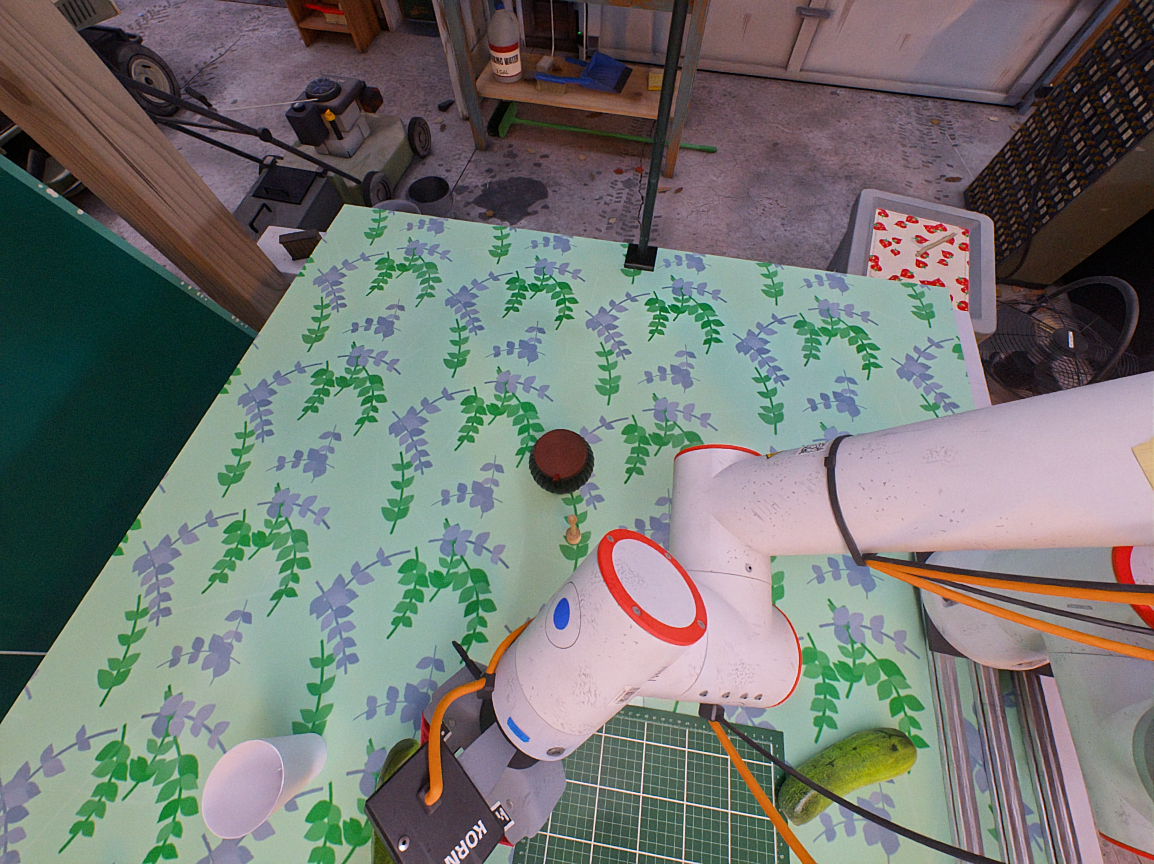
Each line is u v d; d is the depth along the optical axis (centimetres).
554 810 48.1
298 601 58.2
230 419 70.6
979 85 248.5
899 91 256.8
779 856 46.2
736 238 206.3
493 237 88.7
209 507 64.1
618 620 22.6
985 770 49.5
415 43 291.1
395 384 73.2
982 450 21.0
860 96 258.2
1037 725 49.6
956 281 138.3
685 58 179.5
